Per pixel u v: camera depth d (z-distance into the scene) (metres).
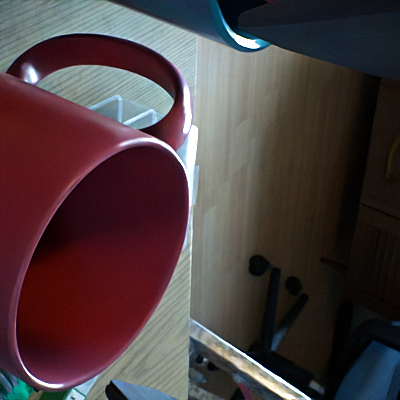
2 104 0.251
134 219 0.297
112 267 0.300
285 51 2.199
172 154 0.262
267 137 2.302
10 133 0.241
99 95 0.384
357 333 2.309
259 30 0.165
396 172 2.574
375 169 2.615
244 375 1.647
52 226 0.314
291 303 2.954
